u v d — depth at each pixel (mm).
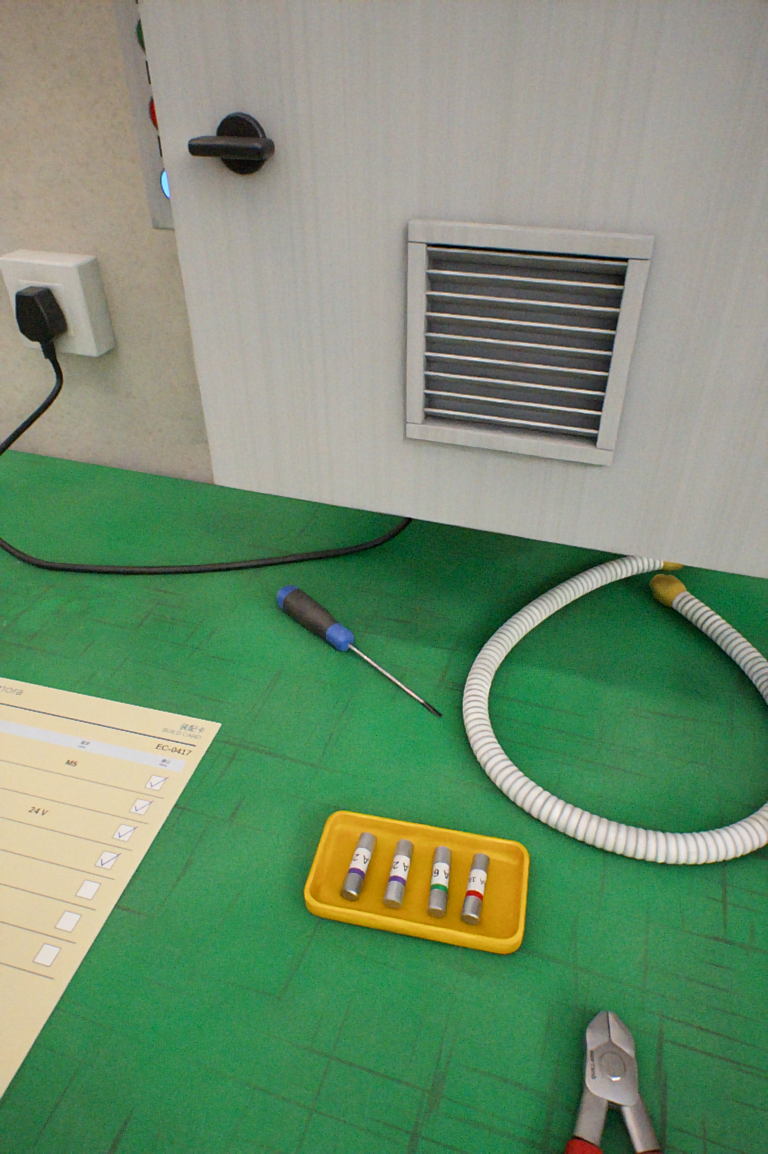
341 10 346
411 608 628
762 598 637
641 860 443
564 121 344
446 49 342
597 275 384
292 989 385
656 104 330
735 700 544
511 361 423
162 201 595
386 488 488
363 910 415
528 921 413
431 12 336
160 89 390
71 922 412
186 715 534
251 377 472
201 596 642
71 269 684
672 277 367
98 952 400
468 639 597
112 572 664
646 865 440
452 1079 353
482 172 366
